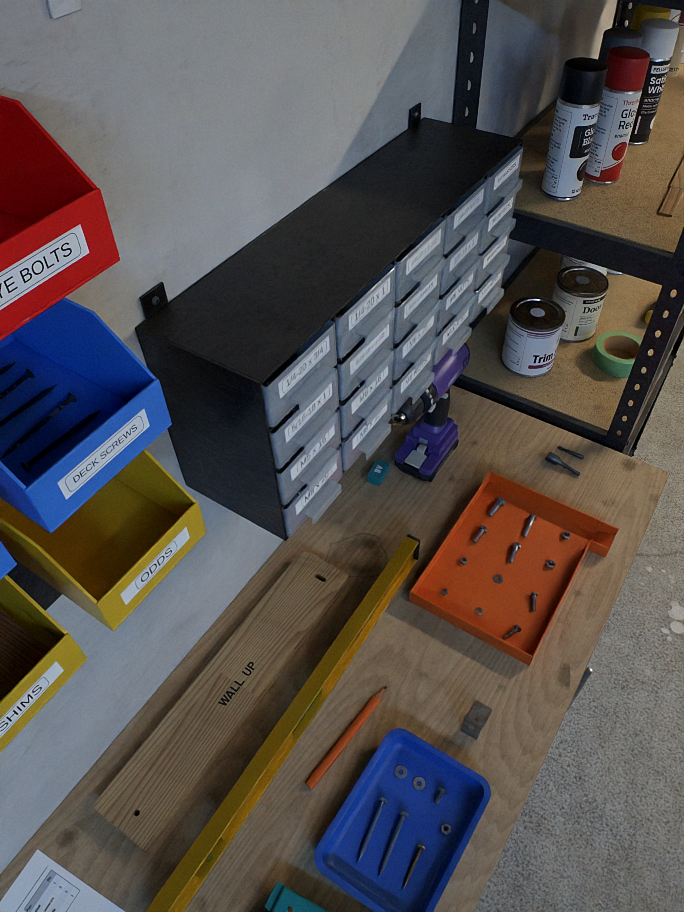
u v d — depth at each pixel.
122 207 0.549
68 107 0.469
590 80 0.918
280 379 0.618
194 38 0.537
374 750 0.871
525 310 1.290
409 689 0.925
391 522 1.116
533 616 0.989
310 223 0.732
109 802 0.818
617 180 1.099
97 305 0.570
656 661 1.883
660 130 1.238
